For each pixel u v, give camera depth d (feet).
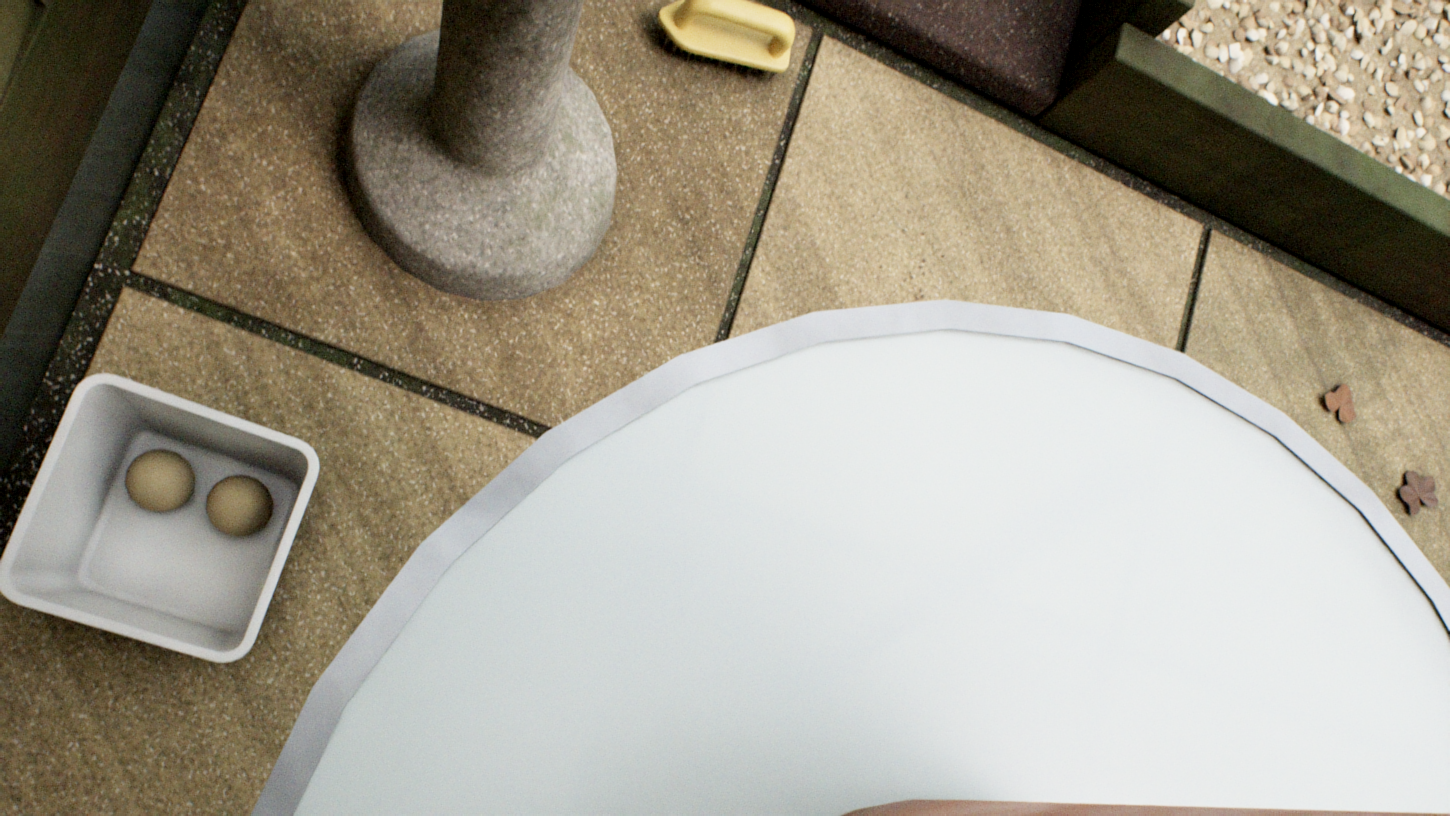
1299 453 1.404
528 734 1.088
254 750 3.124
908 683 1.216
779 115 3.821
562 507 1.121
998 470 1.278
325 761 1.030
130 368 3.127
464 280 3.326
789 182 3.806
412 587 1.063
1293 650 1.379
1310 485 1.413
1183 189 4.251
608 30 3.663
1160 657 1.318
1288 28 4.033
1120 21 3.711
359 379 3.311
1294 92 4.027
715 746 1.144
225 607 3.123
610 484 1.138
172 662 3.084
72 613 2.670
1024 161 4.106
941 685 1.228
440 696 1.067
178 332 3.174
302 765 1.018
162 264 3.179
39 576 2.796
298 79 3.346
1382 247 4.224
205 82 3.281
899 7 3.813
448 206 3.177
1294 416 4.365
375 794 1.040
